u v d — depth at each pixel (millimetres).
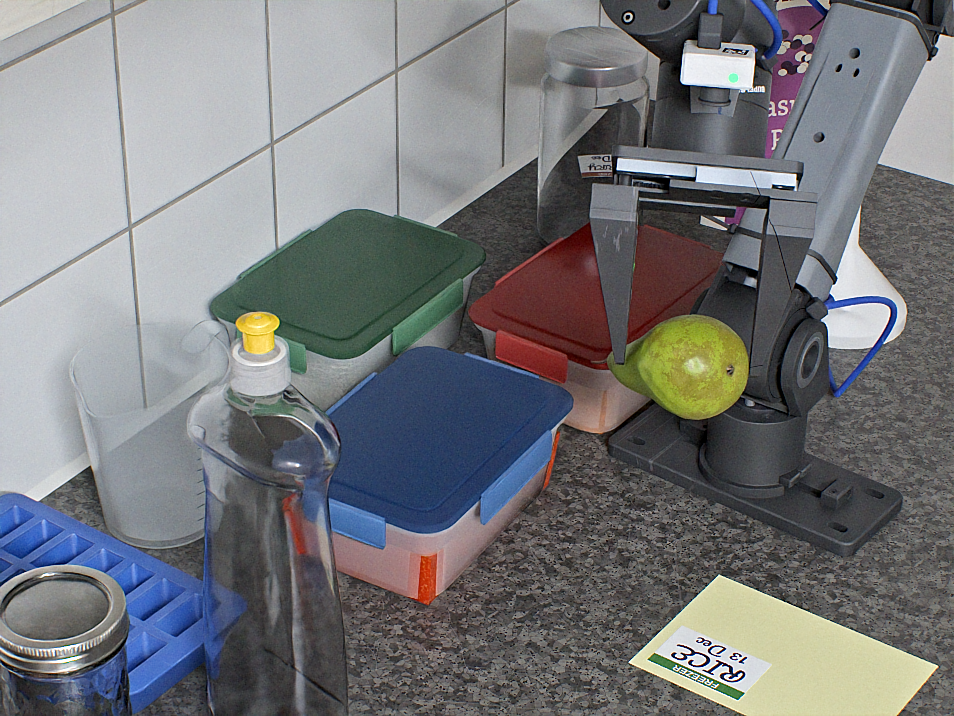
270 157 1555
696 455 1474
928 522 1429
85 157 1386
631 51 1659
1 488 1415
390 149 1685
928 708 1273
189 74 1449
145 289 1479
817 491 1442
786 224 1166
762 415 1415
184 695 1278
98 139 1392
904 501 1448
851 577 1378
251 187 1547
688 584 1371
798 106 1410
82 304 1428
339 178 1637
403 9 1641
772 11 1199
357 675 1295
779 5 1688
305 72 1560
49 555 1345
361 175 1661
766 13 1121
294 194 1594
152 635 1274
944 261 1724
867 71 1394
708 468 1448
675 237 1608
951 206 1802
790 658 1310
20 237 1357
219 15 1457
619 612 1347
